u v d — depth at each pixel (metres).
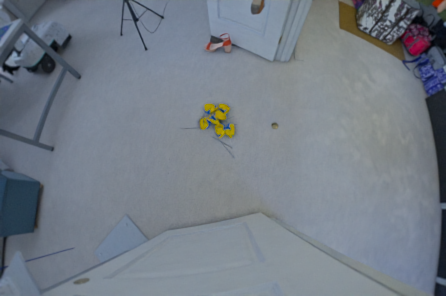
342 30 1.525
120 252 0.998
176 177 1.148
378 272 0.243
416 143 1.204
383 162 1.164
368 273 0.226
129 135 1.222
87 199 1.097
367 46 1.480
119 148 1.198
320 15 1.577
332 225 1.059
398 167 1.151
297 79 1.338
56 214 1.054
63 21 1.694
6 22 0.799
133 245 1.016
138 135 1.222
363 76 1.368
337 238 1.034
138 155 1.185
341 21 1.561
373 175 1.140
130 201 1.103
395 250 0.979
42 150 1.193
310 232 1.052
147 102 1.289
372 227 1.041
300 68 1.367
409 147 1.195
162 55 1.407
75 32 1.588
